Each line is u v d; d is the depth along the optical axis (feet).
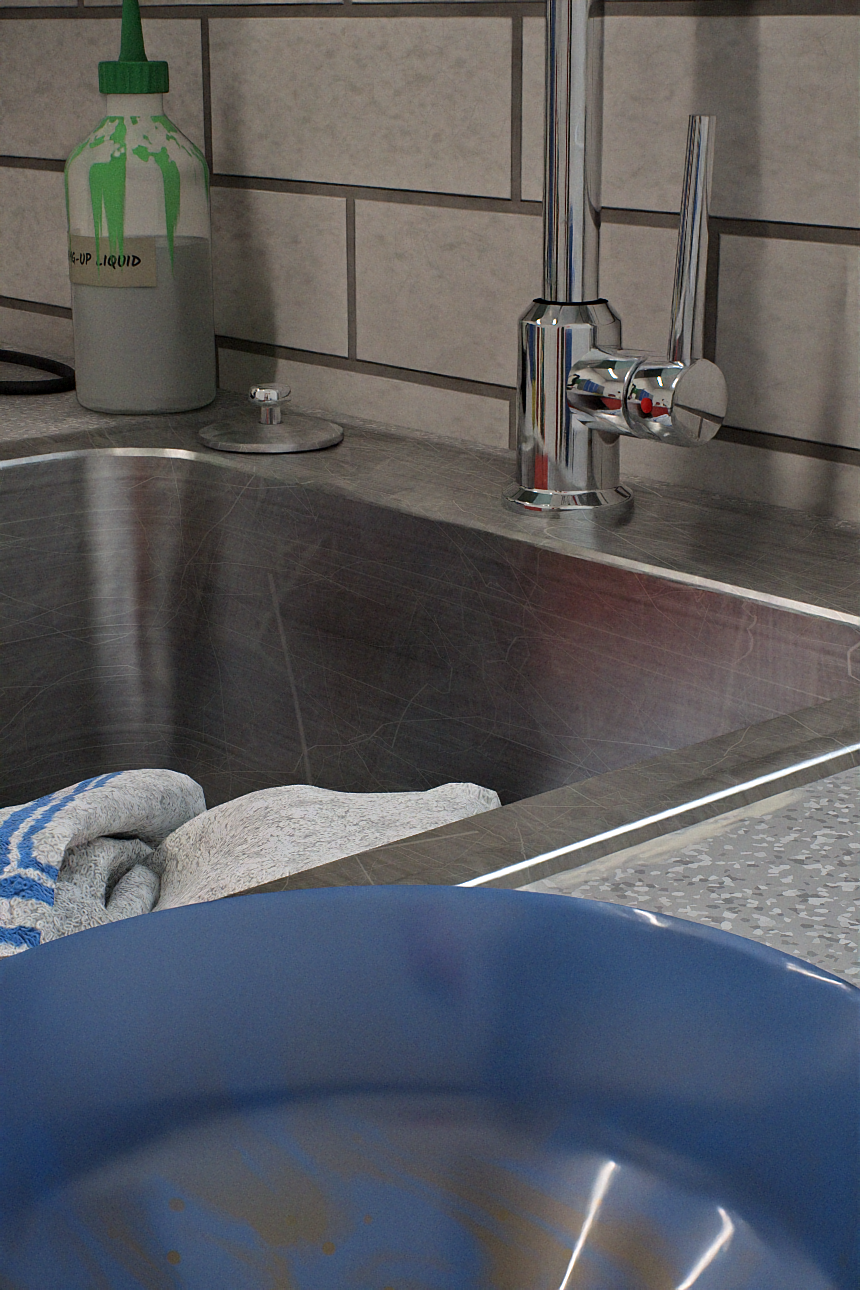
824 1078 0.962
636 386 2.618
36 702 3.208
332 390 3.538
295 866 2.050
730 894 1.588
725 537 2.643
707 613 2.445
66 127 3.994
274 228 3.573
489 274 3.198
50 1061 0.999
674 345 2.600
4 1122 0.975
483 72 3.126
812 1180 0.958
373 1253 1.032
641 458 3.033
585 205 2.681
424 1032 1.069
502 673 2.720
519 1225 1.032
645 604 2.516
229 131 3.616
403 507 2.835
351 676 2.955
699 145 2.520
